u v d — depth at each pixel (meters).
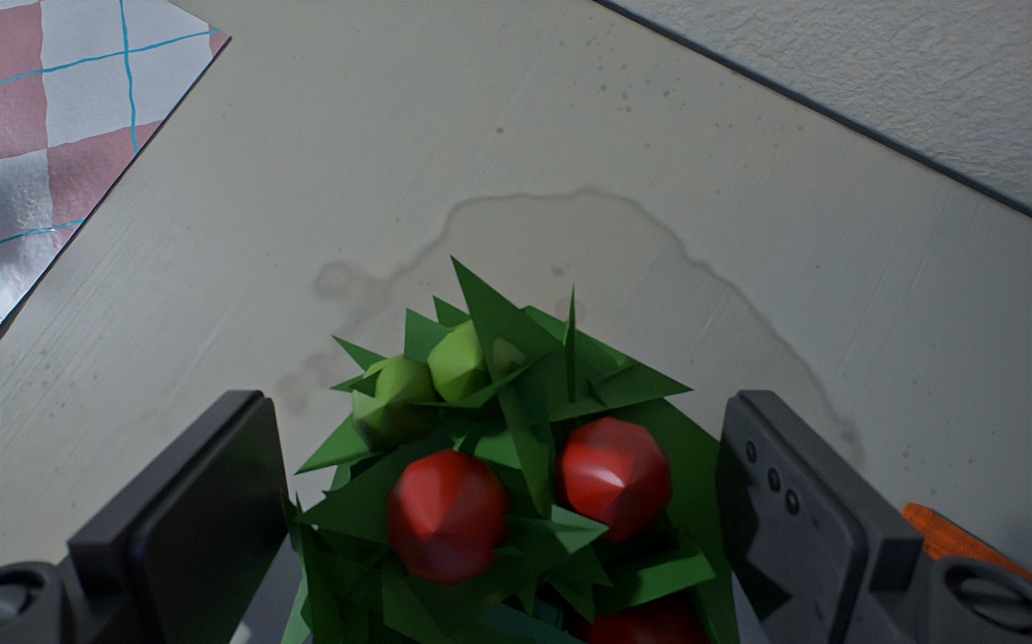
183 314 0.204
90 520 0.062
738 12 0.218
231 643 0.181
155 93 0.222
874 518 0.064
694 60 0.216
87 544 0.059
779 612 0.079
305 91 0.220
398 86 0.219
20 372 0.202
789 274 0.197
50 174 0.217
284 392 0.197
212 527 0.076
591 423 0.094
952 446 0.184
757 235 0.201
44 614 0.053
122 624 0.061
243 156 0.216
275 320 0.202
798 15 0.206
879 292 0.195
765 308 0.195
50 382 0.201
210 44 0.226
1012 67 0.181
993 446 0.183
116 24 0.229
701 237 0.202
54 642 0.050
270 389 0.197
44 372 0.202
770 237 0.200
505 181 0.209
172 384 0.199
